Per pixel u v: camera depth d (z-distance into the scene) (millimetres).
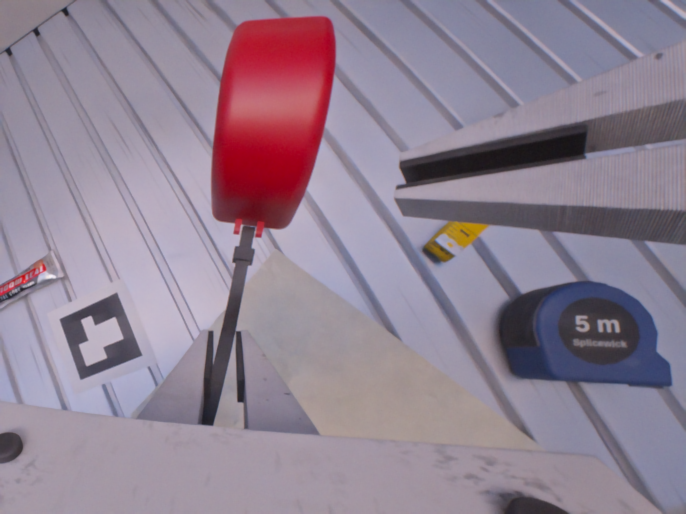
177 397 94
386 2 287
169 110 358
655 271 192
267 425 77
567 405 203
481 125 64
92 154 386
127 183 364
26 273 374
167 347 325
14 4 414
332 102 296
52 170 403
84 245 372
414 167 75
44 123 434
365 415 254
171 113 357
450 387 234
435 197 68
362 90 287
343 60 296
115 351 343
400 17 281
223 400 299
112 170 387
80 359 355
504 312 227
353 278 282
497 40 247
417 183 73
